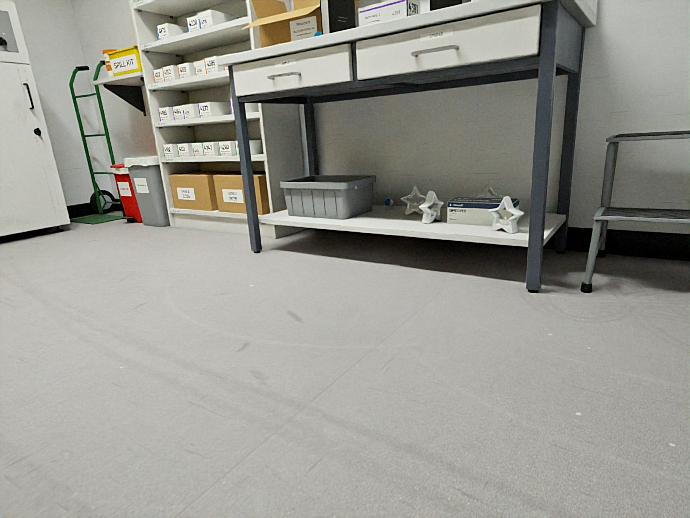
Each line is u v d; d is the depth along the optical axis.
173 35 2.563
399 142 2.216
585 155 1.780
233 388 1.021
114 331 1.376
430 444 0.803
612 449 0.768
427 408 0.904
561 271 1.656
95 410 0.974
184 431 0.883
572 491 0.688
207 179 2.666
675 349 1.074
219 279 1.816
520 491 0.692
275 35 1.990
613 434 0.804
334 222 1.955
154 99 2.770
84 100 3.596
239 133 2.026
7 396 1.056
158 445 0.848
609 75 1.672
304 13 1.776
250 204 2.108
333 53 1.632
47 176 2.910
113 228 3.068
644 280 1.519
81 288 1.814
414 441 0.813
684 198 1.643
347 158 2.414
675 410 0.859
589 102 1.728
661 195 1.678
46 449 0.861
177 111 2.690
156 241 2.586
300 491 0.717
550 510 0.657
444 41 1.400
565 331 1.193
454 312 1.354
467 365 1.055
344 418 0.889
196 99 2.933
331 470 0.756
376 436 0.832
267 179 2.365
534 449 0.777
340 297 1.534
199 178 2.702
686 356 1.042
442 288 1.559
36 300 1.706
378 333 1.247
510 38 1.295
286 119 2.421
